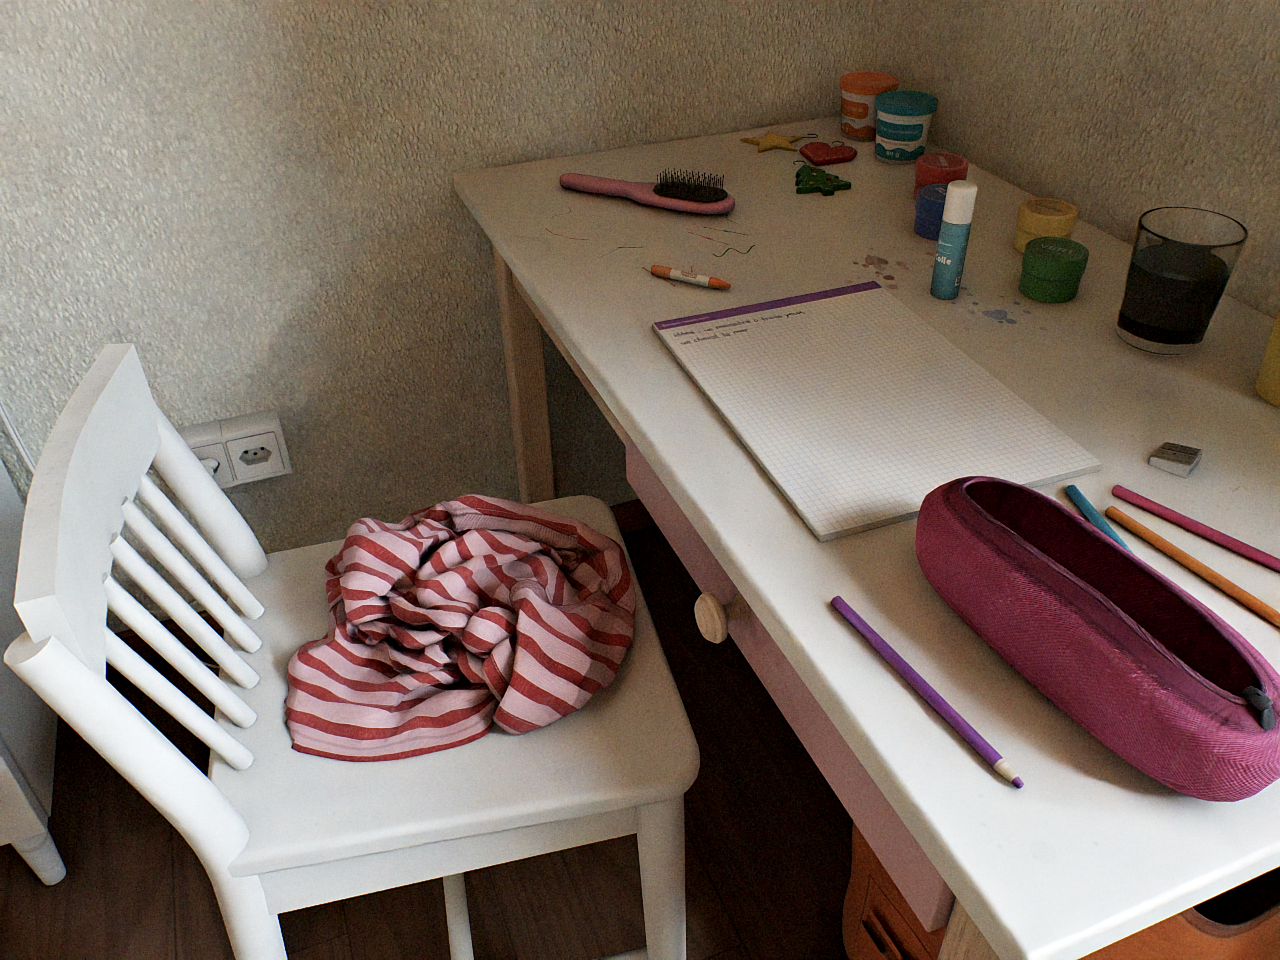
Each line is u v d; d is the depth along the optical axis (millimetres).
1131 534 632
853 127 1219
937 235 985
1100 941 434
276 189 1121
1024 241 957
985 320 859
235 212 1118
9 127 996
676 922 777
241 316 1184
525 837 692
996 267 941
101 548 623
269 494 1326
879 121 1149
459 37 1105
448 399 1348
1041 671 514
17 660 508
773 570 611
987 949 506
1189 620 522
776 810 1180
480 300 1287
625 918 1076
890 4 1256
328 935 1066
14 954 1054
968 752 501
